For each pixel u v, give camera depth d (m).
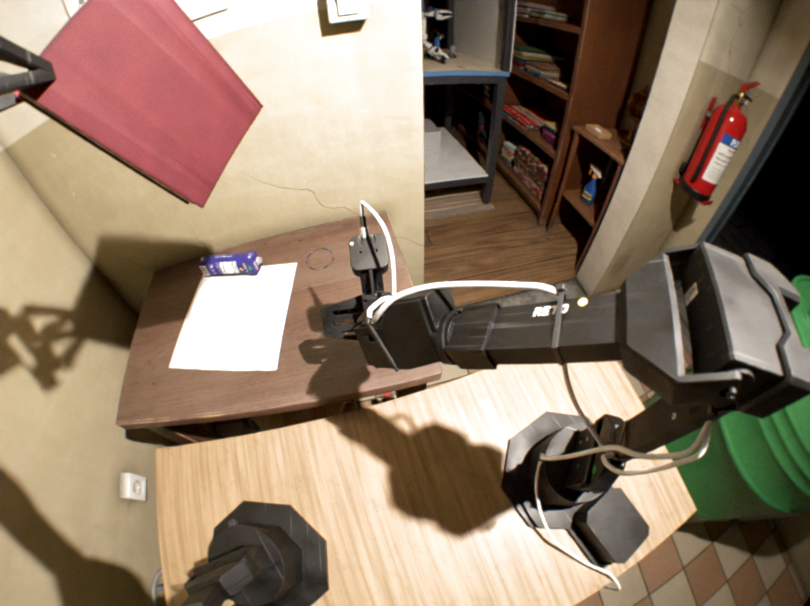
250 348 0.558
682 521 0.318
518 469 0.432
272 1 0.359
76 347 0.518
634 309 0.150
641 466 0.402
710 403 0.104
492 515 0.396
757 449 0.375
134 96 0.170
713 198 0.921
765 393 0.083
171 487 0.412
